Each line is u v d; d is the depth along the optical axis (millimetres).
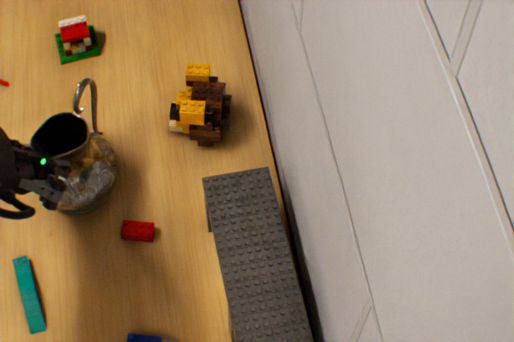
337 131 535
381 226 453
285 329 674
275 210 739
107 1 969
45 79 903
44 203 640
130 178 833
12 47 929
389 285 451
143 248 790
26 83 900
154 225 793
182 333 742
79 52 919
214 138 830
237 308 685
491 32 266
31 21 952
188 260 783
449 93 316
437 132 337
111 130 865
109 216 808
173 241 794
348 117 498
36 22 951
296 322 679
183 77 905
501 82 264
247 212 736
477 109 289
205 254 787
